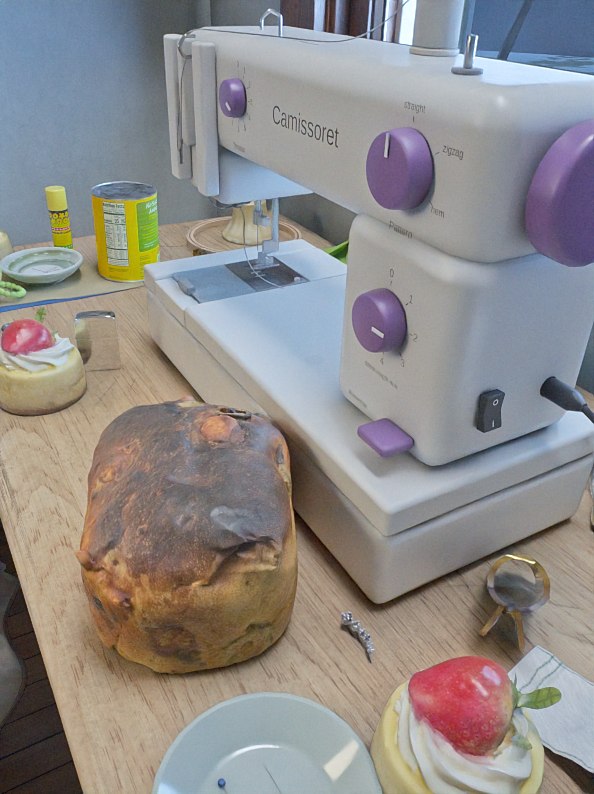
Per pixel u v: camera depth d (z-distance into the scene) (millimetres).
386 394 406
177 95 559
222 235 980
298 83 417
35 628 402
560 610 421
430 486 386
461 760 289
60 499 495
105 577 345
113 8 1131
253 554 345
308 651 391
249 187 566
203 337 557
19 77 1111
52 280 797
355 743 326
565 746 337
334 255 926
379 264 380
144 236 810
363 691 370
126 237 800
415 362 373
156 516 351
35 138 1165
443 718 297
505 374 379
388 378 400
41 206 1223
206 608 344
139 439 403
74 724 349
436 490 385
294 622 408
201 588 342
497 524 434
